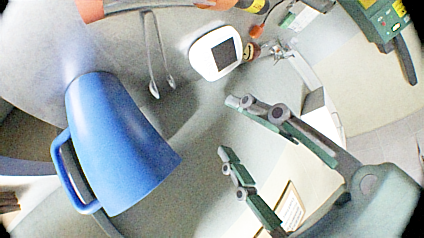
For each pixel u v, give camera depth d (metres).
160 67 0.199
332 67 1.035
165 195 0.226
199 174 0.272
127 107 0.121
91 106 0.086
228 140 0.335
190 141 0.295
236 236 0.231
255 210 0.069
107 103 0.099
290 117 0.056
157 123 0.281
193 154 0.285
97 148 0.076
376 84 0.511
